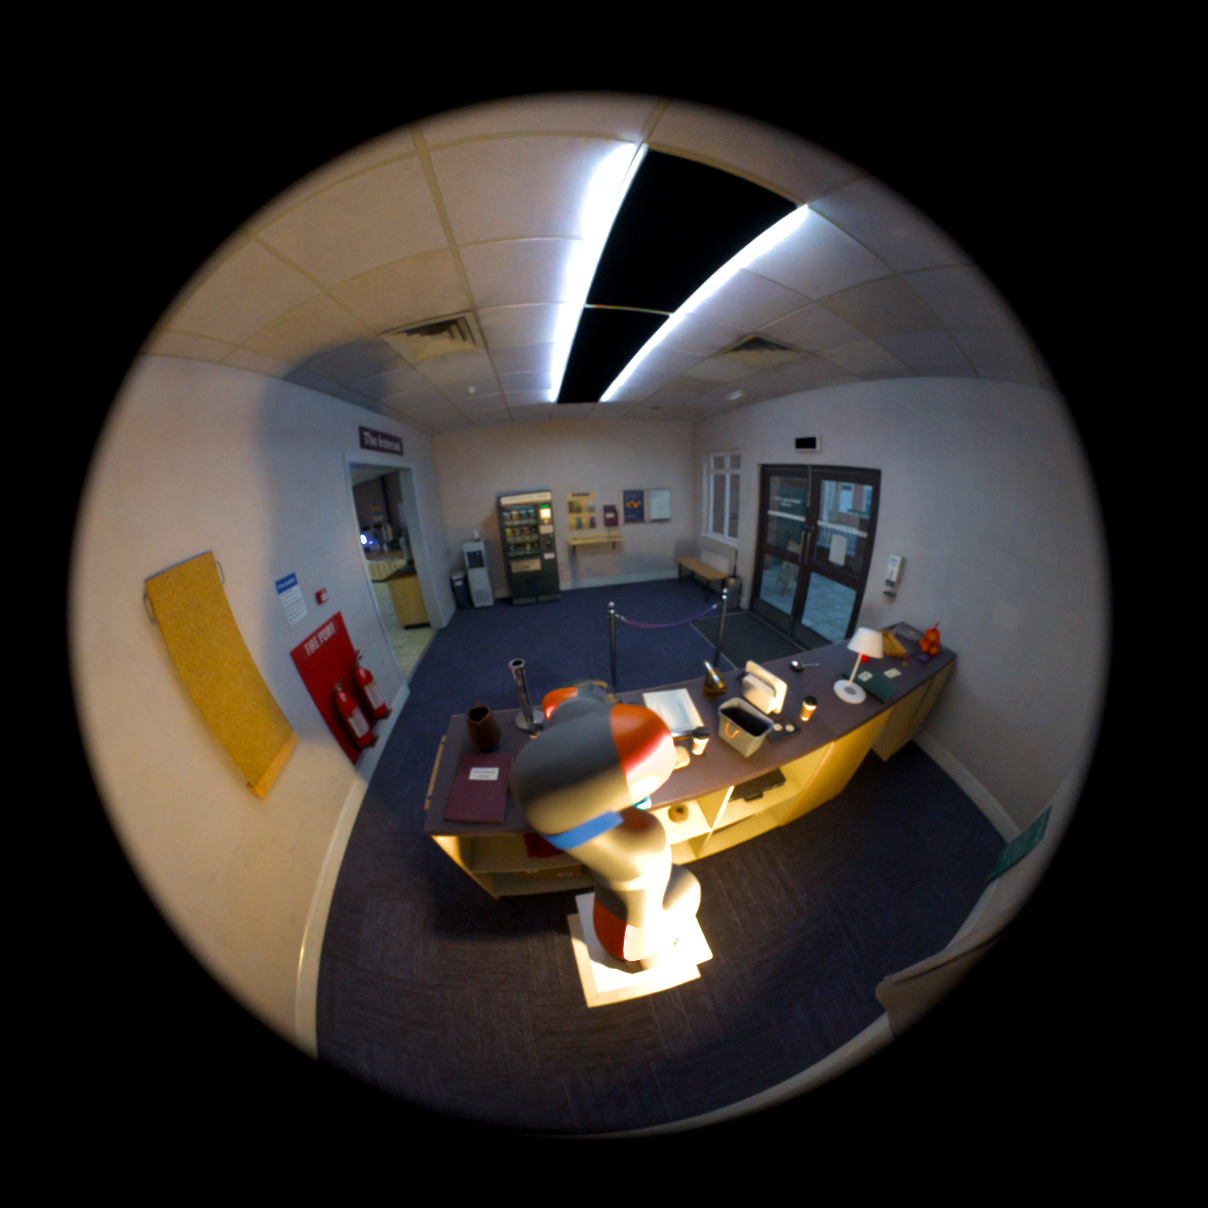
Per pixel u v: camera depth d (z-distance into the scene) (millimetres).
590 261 798
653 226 510
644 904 341
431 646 3863
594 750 322
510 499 4242
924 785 1186
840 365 1416
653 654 3396
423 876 1221
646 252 685
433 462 4273
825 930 701
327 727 1534
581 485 4905
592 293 1038
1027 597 558
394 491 7106
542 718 1291
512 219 462
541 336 1570
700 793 904
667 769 340
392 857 1292
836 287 581
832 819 1312
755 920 911
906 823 1023
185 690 495
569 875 1215
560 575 5483
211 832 372
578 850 324
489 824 829
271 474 1091
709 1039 353
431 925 947
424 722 2501
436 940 870
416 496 3588
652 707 1326
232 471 765
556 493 4891
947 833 752
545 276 892
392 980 565
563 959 861
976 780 827
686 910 384
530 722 1266
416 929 901
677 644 3556
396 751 2148
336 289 499
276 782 934
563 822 310
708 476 4878
